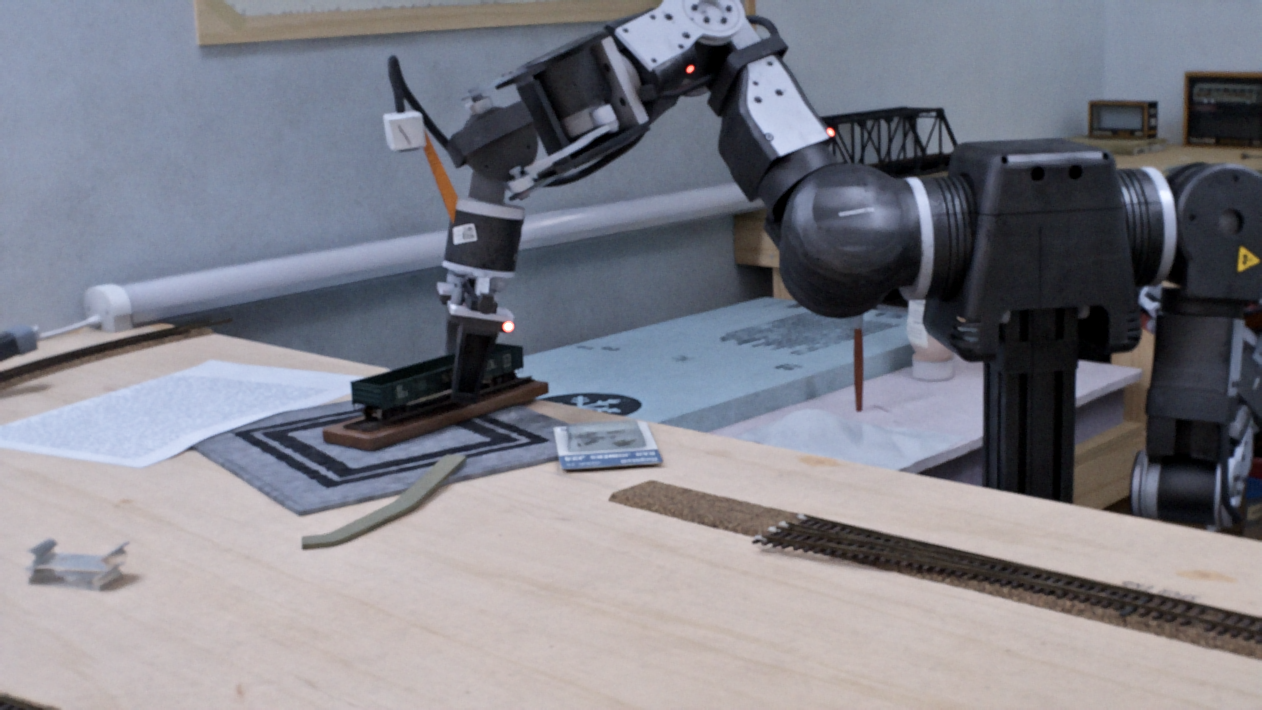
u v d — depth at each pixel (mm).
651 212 2253
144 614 878
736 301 2516
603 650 807
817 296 1278
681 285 2420
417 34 2006
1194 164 1314
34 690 779
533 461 1135
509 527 1005
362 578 924
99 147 1715
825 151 1289
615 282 2317
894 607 847
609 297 2312
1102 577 874
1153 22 3175
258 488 1100
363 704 754
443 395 1270
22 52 1637
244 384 1420
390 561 951
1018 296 1250
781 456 1134
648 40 1285
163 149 1772
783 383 1922
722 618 843
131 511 1065
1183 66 3150
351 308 1987
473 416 1252
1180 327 1294
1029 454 1312
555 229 2125
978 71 2927
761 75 1309
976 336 1253
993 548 928
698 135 2405
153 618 871
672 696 750
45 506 1082
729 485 1072
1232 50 3073
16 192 1653
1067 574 856
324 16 1895
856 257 1226
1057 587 839
